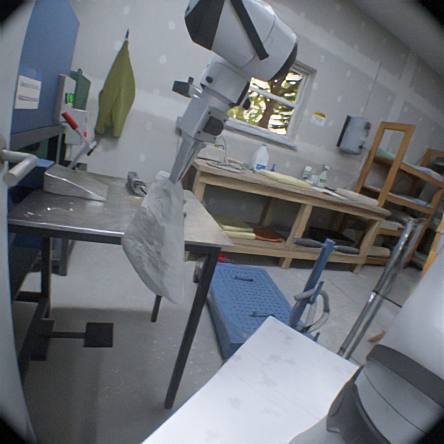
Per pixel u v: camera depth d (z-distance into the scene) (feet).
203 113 1.556
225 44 1.158
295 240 3.397
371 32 8.882
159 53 7.096
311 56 8.556
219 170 6.461
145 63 7.085
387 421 0.521
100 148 7.578
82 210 2.284
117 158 7.851
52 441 2.397
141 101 7.455
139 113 7.566
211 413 0.942
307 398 1.115
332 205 8.275
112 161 7.835
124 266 6.277
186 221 2.770
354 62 9.157
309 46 8.392
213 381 1.089
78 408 2.911
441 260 0.642
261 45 1.131
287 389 1.142
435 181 10.882
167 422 0.862
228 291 5.443
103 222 2.175
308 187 7.946
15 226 1.843
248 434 0.893
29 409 2.641
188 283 6.359
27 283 4.683
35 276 4.945
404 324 0.578
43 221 1.881
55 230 1.961
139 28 6.667
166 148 8.222
